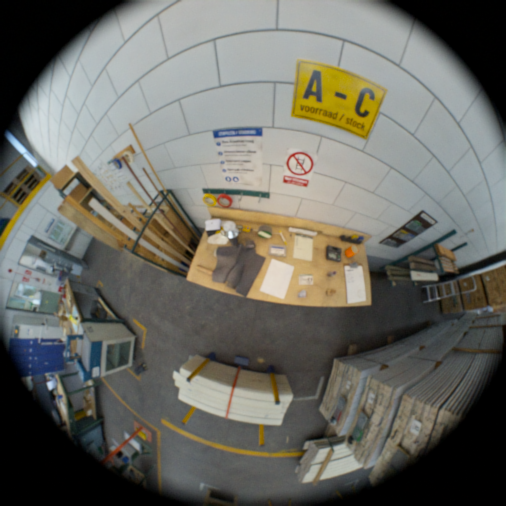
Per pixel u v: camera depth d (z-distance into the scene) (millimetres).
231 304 1464
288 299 699
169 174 662
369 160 344
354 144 318
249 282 752
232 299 1498
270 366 1003
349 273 750
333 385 652
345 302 653
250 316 1388
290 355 1096
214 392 544
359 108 180
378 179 398
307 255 837
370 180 427
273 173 593
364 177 431
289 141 414
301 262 815
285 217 854
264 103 278
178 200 931
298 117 304
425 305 929
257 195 751
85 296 751
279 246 859
